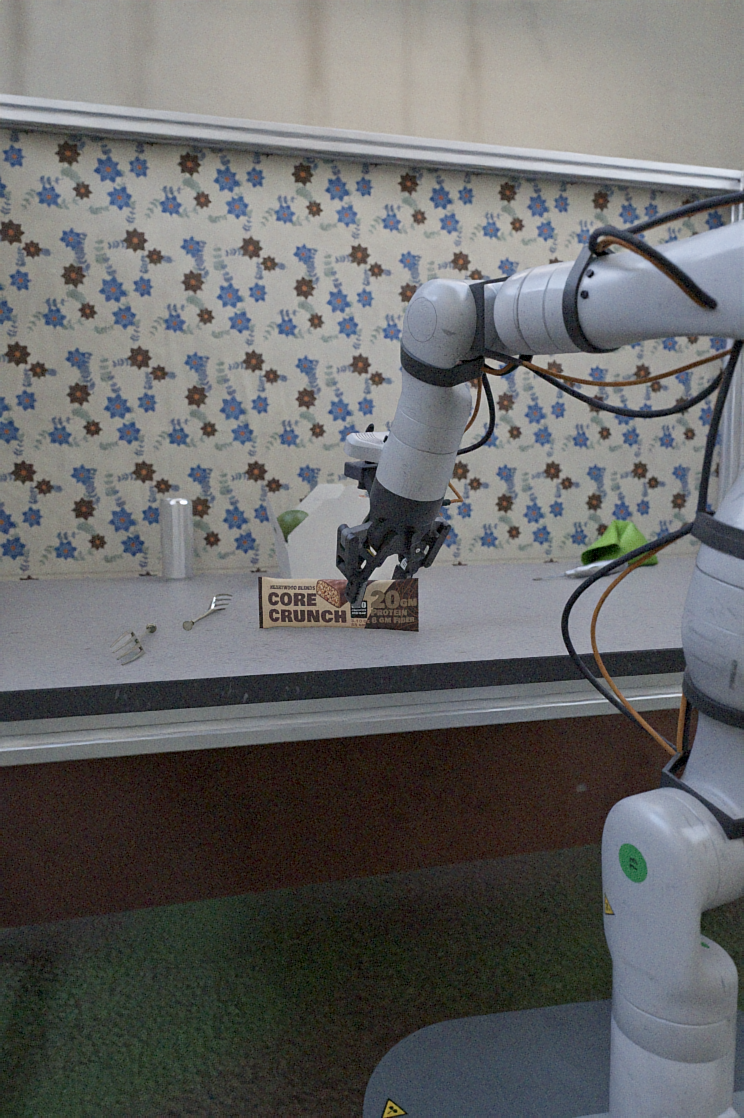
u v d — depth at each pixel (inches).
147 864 63.26
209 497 57.91
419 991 52.79
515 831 71.98
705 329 19.33
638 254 19.05
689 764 24.57
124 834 62.54
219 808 64.39
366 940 58.81
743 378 66.14
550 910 62.77
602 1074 29.77
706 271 18.89
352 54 61.46
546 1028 32.33
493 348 27.48
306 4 60.19
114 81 57.15
